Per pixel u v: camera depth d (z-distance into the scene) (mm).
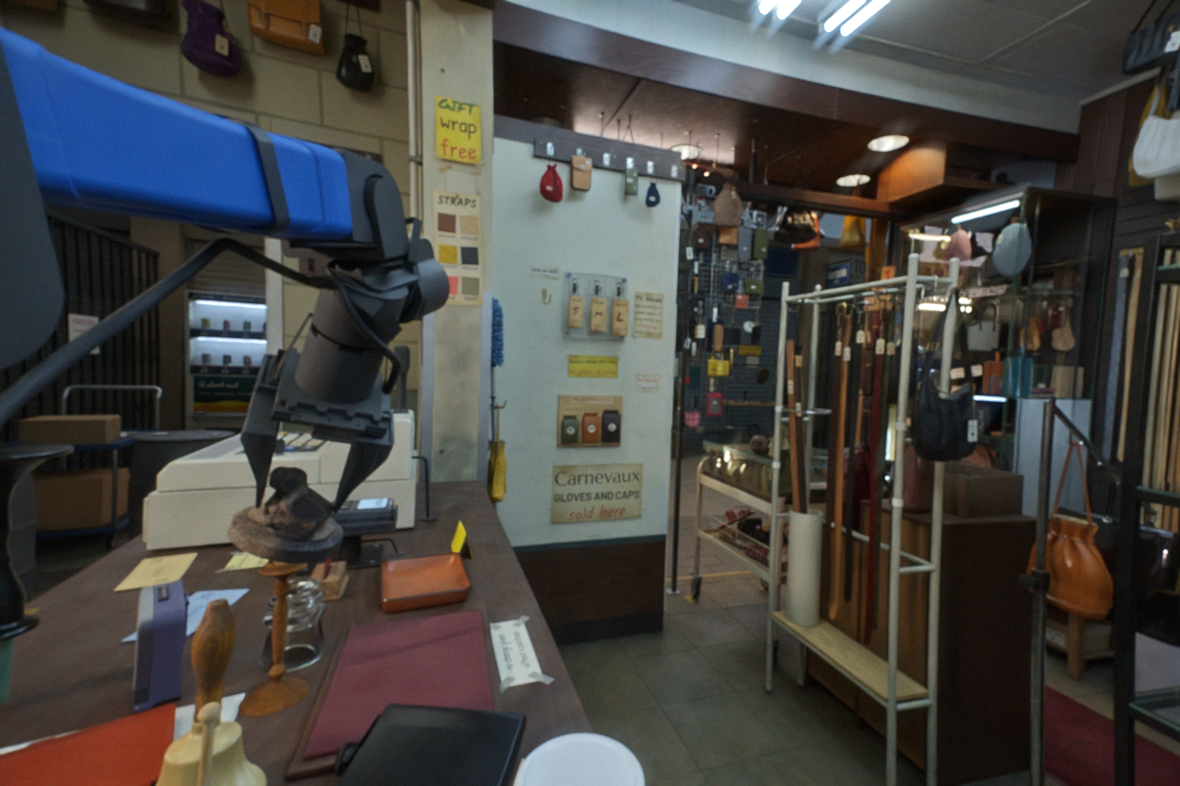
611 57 2471
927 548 1802
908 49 2895
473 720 518
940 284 1721
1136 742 2160
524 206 2376
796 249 3991
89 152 246
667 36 2575
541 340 2433
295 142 353
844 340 1996
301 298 2489
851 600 2105
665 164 2566
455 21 1712
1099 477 3302
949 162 3790
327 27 2477
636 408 2606
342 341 436
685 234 2965
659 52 2545
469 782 465
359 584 897
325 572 847
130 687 637
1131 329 3154
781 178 4108
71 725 580
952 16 2673
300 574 931
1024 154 3344
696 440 8634
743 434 8356
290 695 603
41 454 583
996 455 3378
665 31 2570
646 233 2573
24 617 610
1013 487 1949
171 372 6199
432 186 1711
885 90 3004
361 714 562
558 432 2470
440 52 1702
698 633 2715
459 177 1736
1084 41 2894
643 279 2581
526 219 2382
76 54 2228
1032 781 1551
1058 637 2715
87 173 245
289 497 473
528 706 596
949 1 2573
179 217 299
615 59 2477
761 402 8451
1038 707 1532
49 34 2204
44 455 585
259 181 328
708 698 2206
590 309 2501
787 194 3402
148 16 2186
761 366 8962
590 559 2571
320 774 506
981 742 1886
